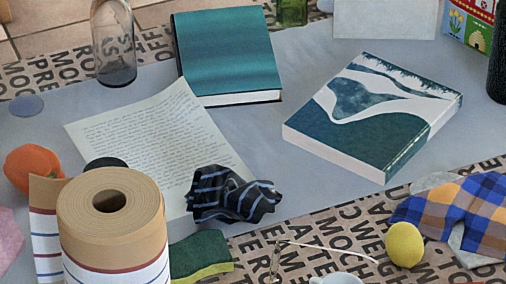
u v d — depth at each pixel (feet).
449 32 7.673
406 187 6.761
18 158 6.591
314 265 6.361
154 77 7.442
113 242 5.432
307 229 6.543
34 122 7.160
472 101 7.262
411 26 7.613
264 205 6.440
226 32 7.569
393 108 7.075
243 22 7.641
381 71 7.308
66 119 7.177
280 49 7.625
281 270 6.338
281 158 6.928
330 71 7.469
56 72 7.486
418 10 7.534
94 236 5.428
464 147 6.980
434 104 7.094
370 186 6.763
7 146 7.016
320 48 7.629
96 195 5.616
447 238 6.434
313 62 7.532
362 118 7.016
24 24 12.156
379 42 7.666
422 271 6.326
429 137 7.006
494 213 6.497
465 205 6.548
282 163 6.899
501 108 7.216
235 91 7.179
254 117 7.176
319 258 6.395
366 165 6.753
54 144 7.025
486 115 7.173
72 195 5.608
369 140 6.883
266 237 6.504
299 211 6.632
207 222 6.579
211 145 7.006
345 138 6.897
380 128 6.953
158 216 5.537
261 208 6.441
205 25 7.629
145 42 7.683
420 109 7.064
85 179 5.682
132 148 6.993
